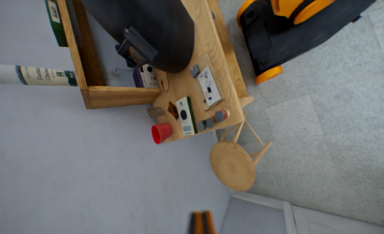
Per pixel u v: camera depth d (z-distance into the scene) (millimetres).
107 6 205
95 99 391
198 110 410
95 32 546
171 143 746
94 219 386
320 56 639
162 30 255
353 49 560
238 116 304
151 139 638
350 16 465
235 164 574
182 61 361
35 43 381
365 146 591
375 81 535
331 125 660
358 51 551
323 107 669
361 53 546
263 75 705
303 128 751
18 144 308
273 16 635
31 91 349
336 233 643
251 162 514
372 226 609
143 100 586
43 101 363
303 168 792
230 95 308
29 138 325
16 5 368
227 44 826
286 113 800
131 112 586
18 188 292
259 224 839
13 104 318
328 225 684
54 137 362
